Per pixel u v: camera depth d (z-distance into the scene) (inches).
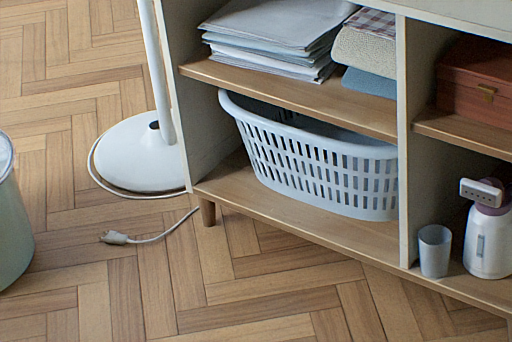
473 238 77.54
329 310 84.32
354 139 93.47
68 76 115.14
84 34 121.82
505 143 69.82
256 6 84.11
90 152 103.58
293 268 88.45
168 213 95.56
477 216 76.73
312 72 79.92
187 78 85.72
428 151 76.70
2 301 88.77
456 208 84.38
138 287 88.49
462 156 82.08
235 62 83.28
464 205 85.50
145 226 94.47
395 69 74.71
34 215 97.19
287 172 86.26
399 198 76.75
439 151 78.28
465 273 79.54
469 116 72.19
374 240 83.33
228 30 81.74
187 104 86.78
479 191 73.62
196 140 89.30
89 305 87.40
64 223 95.89
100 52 118.39
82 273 90.49
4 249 87.76
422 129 72.35
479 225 76.56
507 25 62.88
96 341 84.17
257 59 81.73
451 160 80.59
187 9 83.04
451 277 79.36
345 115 76.75
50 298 88.49
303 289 86.42
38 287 89.67
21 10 127.73
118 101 110.41
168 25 81.79
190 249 91.52
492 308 76.93
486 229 76.36
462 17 64.48
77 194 98.98
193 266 89.82
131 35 120.62
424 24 69.98
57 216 96.76
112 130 104.70
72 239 94.06
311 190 86.07
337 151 79.88
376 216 84.63
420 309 83.45
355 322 83.05
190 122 87.86
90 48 119.27
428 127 72.00
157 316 85.66
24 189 100.36
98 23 123.48
